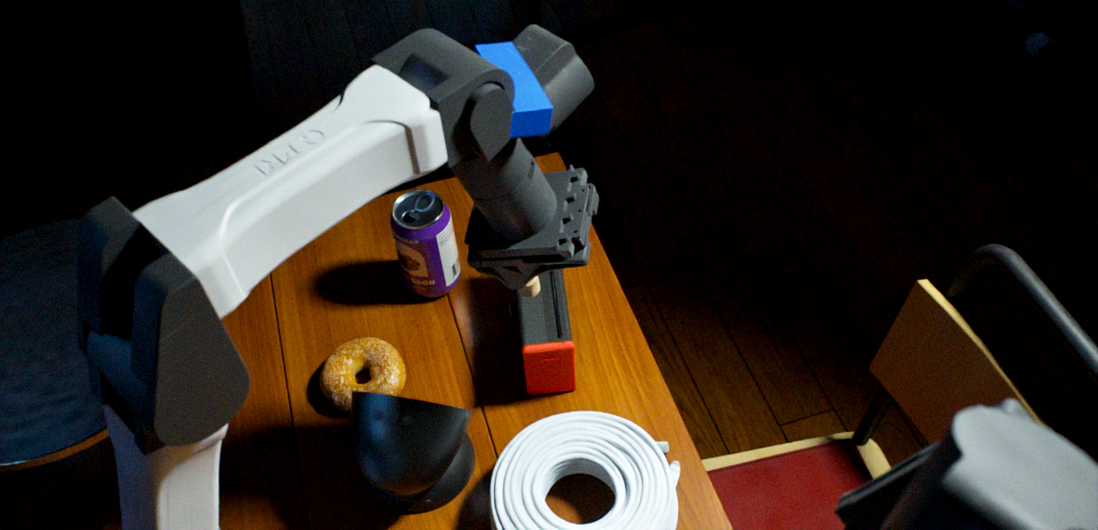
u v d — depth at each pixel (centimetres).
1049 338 190.0
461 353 102.9
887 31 256.4
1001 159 223.0
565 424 90.4
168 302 49.9
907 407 112.4
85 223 53.6
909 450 175.3
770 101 240.0
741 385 186.0
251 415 99.0
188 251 51.9
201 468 62.1
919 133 230.0
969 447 30.5
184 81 215.4
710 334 194.2
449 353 103.0
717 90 243.6
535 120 65.3
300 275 111.1
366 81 60.6
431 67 61.3
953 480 28.9
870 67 246.9
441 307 107.1
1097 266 201.2
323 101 247.8
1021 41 251.1
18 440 85.0
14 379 89.3
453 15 269.9
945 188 217.8
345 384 98.0
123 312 55.9
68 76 206.2
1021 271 93.0
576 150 231.5
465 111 61.3
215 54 212.8
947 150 225.8
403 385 99.5
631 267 206.7
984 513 28.3
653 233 212.8
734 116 236.9
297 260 112.7
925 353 106.9
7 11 191.9
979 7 261.4
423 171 61.7
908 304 107.0
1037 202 213.8
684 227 213.6
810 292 200.1
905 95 239.2
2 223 224.0
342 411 98.8
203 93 219.1
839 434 127.3
